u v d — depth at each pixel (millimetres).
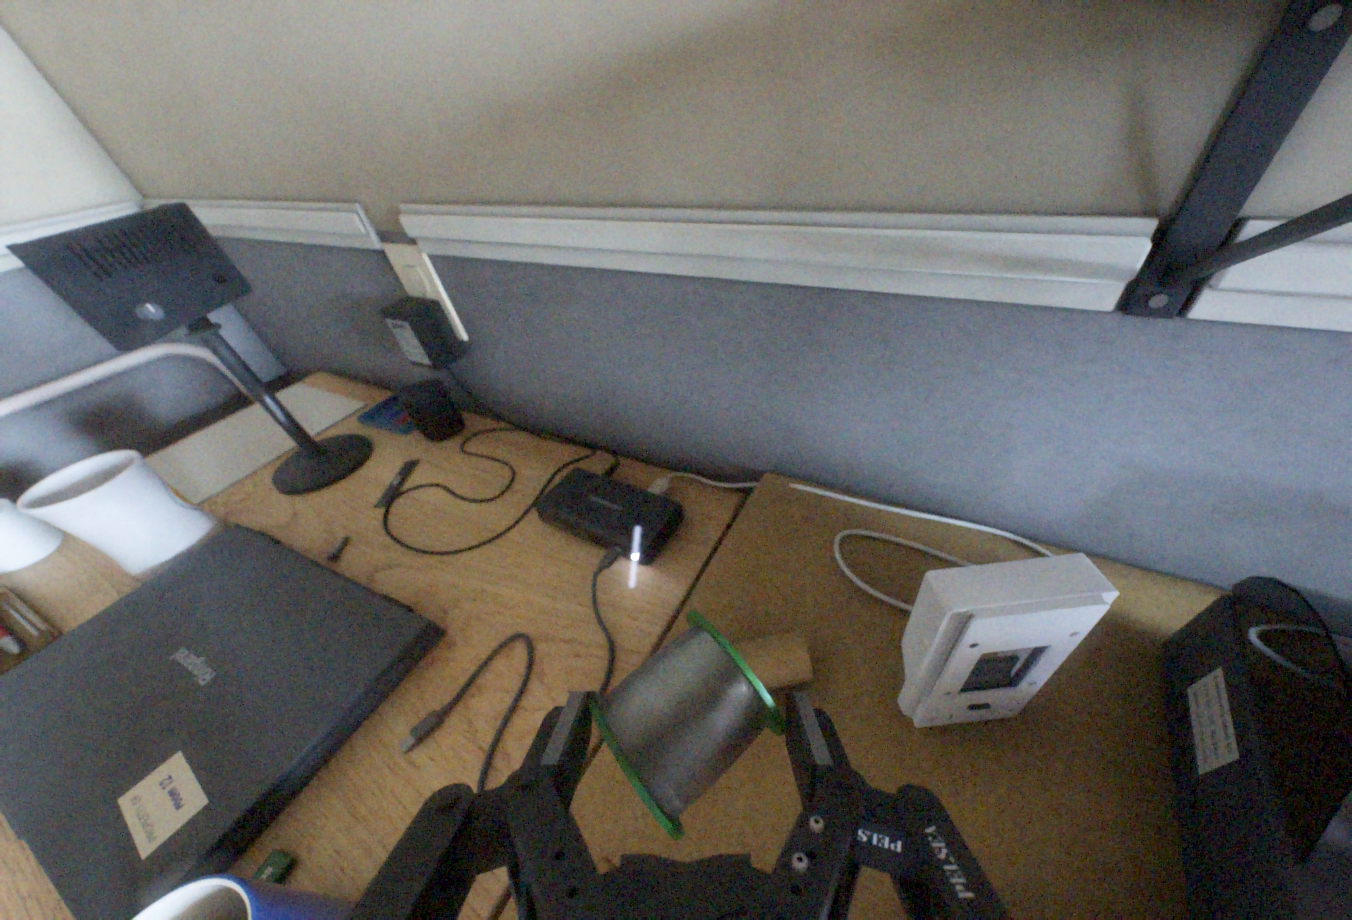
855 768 274
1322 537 287
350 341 735
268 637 395
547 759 134
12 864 311
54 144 661
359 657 372
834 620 345
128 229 426
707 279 368
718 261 346
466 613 427
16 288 663
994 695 261
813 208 299
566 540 483
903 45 232
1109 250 235
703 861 107
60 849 291
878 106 251
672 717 156
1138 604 332
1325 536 286
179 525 491
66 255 384
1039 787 258
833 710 299
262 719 342
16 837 323
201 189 641
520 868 107
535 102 339
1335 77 182
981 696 260
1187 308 242
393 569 476
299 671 368
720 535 469
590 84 313
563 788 135
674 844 255
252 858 301
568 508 477
